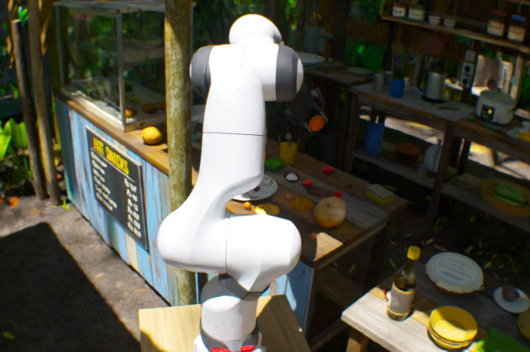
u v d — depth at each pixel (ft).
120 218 7.546
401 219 10.264
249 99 2.430
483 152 14.326
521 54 8.611
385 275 8.374
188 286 5.650
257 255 2.432
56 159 11.420
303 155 6.360
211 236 2.438
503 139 8.044
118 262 8.370
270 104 16.175
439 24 9.997
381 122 11.830
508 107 8.547
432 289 4.387
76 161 8.791
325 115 4.591
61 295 7.358
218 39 16.058
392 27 10.852
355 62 18.439
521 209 8.414
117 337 6.617
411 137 15.189
